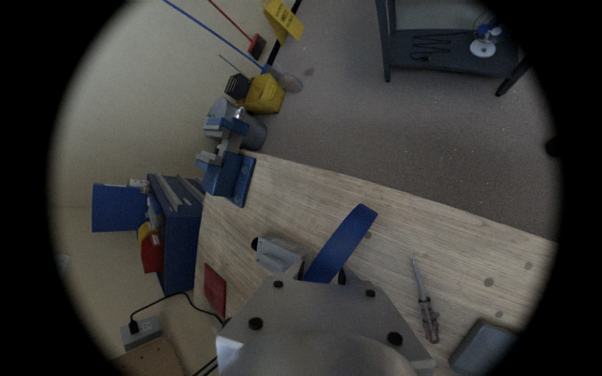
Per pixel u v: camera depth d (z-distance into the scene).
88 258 0.432
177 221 0.481
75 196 0.629
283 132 1.506
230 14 1.078
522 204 0.547
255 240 0.297
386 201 0.214
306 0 1.577
